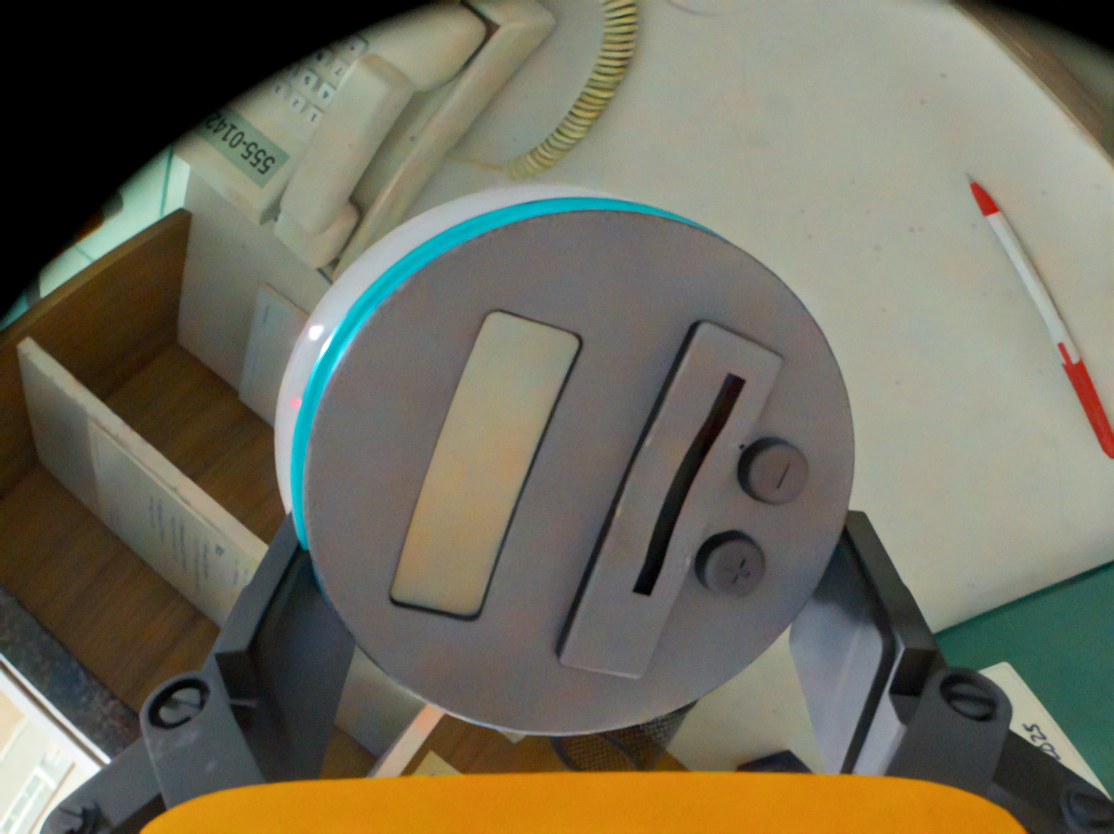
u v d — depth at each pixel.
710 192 0.268
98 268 0.294
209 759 0.075
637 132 0.247
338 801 0.066
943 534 0.393
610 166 0.268
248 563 0.390
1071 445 0.309
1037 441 0.317
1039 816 0.095
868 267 0.277
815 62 0.191
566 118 0.238
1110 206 0.199
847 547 0.115
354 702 0.499
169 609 0.479
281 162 0.253
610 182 0.277
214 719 0.079
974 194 0.219
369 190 0.277
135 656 0.461
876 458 0.371
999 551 0.384
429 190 0.302
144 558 0.458
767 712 0.608
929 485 0.370
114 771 0.079
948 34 0.159
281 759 0.098
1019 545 0.374
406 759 0.433
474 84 0.208
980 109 0.186
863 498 0.398
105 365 0.395
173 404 0.475
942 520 0.386
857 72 0.190
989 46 0.157
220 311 0.426
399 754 0.431
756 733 0.639
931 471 0.362
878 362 0.320
